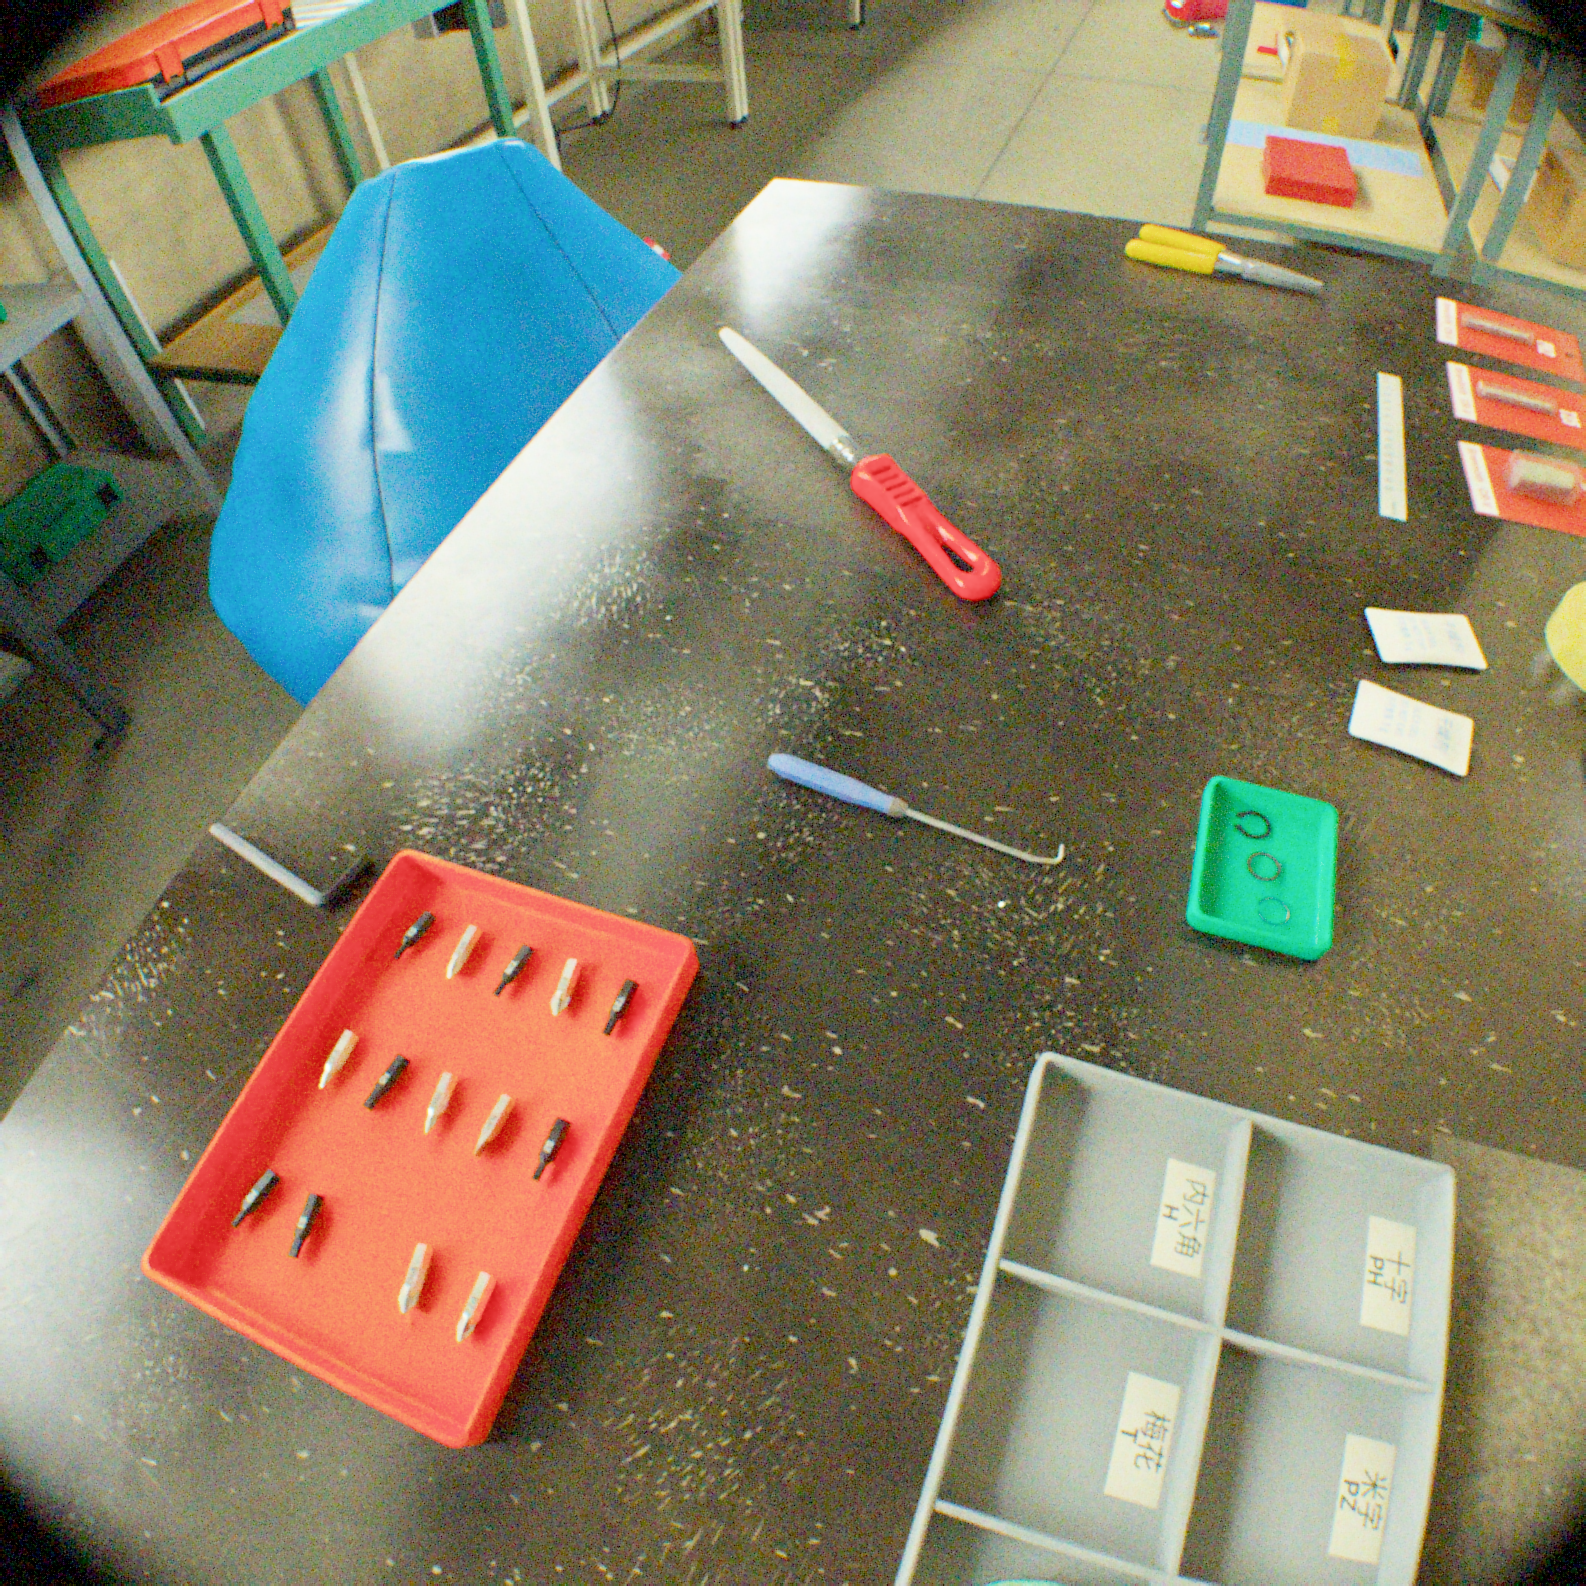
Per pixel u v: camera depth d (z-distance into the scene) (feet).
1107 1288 1.044
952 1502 0.916
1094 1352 1.006
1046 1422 0.967
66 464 5.858
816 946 1.326
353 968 1.321
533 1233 1.109
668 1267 1.091
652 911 1.372
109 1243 1.113
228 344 6.225
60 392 6.227
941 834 1.426
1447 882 1.333
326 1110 1.206
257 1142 1.182
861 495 1.870
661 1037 1.228
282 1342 1.006
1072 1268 1.060
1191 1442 0.908
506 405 3.457
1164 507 1.848
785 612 1.722
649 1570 0.906
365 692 1.656
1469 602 1.666
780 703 1.594
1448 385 2.094
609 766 1.532
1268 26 10.316
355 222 3.346
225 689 5.319
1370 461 1.921
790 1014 1.269
